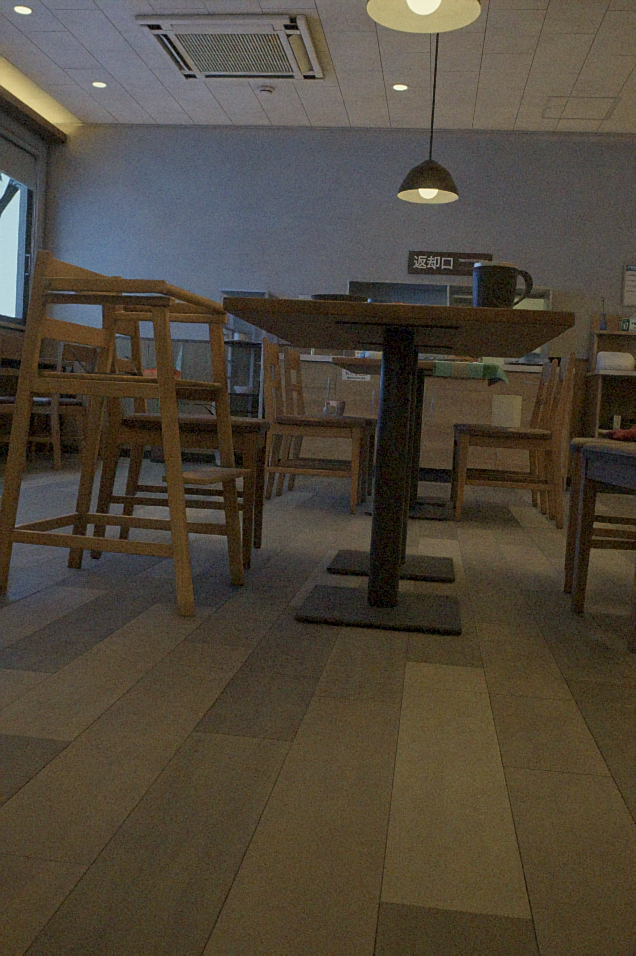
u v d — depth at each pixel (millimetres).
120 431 2739
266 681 1648
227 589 2433
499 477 4590
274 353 4636
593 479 2301
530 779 1265
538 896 953
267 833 1063
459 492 4238
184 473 2212
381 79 5876
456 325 2045
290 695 1576
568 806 1182
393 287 7061
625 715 1564
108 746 1300
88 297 2113
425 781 1240
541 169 6780
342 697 1581
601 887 978
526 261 6836
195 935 850
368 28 5088
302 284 7064
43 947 816
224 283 7143
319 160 6989
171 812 1103
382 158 6927
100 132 7198
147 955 814
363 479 4863
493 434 4195
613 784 1262
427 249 6925
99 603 2185
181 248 7170
